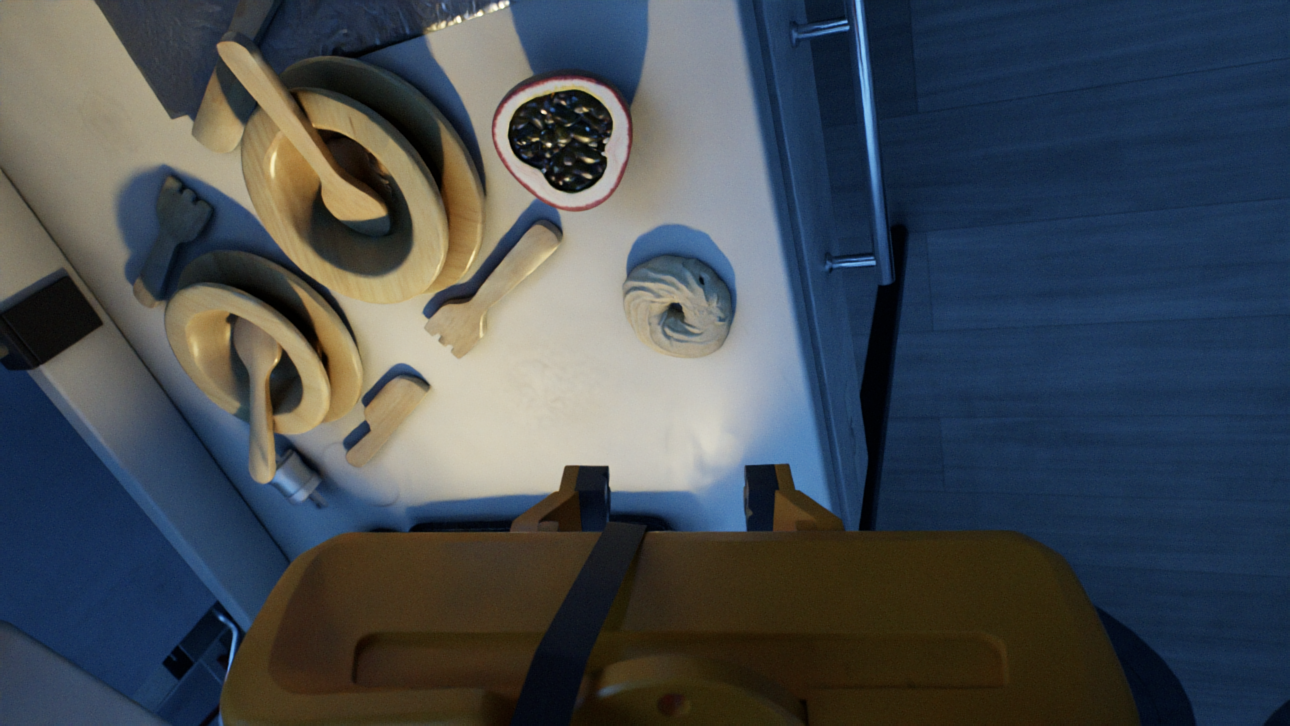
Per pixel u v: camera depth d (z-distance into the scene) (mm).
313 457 597
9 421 859
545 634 162
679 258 391
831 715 156
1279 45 922
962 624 178
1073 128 1040
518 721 144
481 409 507
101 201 498
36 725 563
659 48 335
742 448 458
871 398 870
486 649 178
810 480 457
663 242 392
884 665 171
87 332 547
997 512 1463
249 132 384
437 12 355
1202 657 1523
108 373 564
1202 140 1003
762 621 180
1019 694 160
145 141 456
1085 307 1179
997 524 1480
